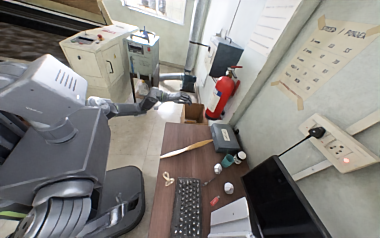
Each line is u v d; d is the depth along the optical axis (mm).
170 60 3407
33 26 1526
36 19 1413
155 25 2811
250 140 782
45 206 252
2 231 754
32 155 296
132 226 774
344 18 398
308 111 471
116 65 1315
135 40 1339
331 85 411
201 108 1885
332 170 384
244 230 285
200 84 2493
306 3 470
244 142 841
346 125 365
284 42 565
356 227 325
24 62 990
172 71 3274
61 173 286
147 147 1433
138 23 2752
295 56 548
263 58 644
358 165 310
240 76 852
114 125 1536
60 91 235
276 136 597
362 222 316
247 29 972
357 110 347
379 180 298
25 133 329
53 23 1455
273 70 663
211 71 1035
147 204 1040
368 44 341
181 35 3009
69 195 286
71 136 346
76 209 280
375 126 313
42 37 1440
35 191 287
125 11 2585
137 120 1696
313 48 478
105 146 467
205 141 786
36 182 269
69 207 273
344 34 393
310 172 432
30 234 224
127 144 1394
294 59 551
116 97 1494
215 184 610
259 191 451
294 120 520
